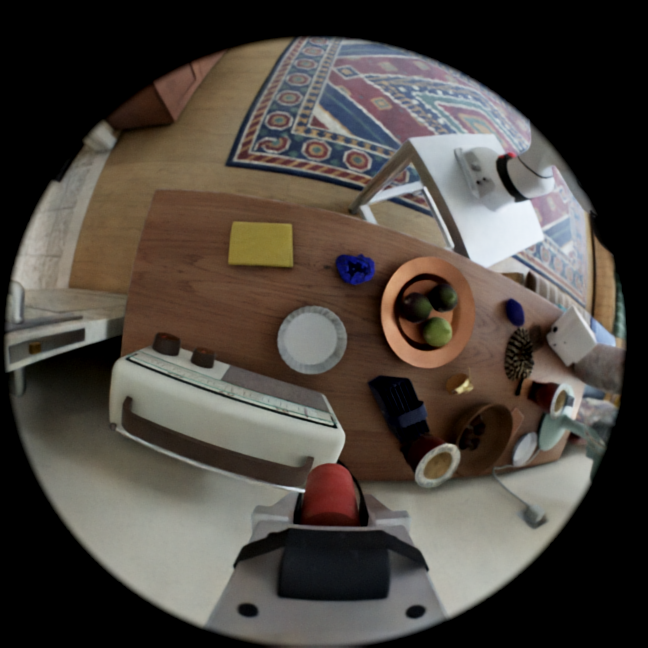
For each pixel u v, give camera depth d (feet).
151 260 1.309
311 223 1.396
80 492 0.804
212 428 0.940
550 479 1.694
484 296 1.588
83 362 2.334
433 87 3.682
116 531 0.718
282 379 1.500
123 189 3.406
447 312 1.553
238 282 1.396
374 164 3.899
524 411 1.804
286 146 3.681
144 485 1.109
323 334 1.485
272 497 1.367
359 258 1.373
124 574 0.518
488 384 1.692
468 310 1.512
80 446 1.128
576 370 1.812
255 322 1.438
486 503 1.452
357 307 1.493
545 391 1.570
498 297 1.606
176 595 0.543
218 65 3.092
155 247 1.301
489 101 3.843
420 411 1.315
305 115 3.604
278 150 3.678
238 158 3.619
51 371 1.791
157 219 1.276
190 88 2.817
